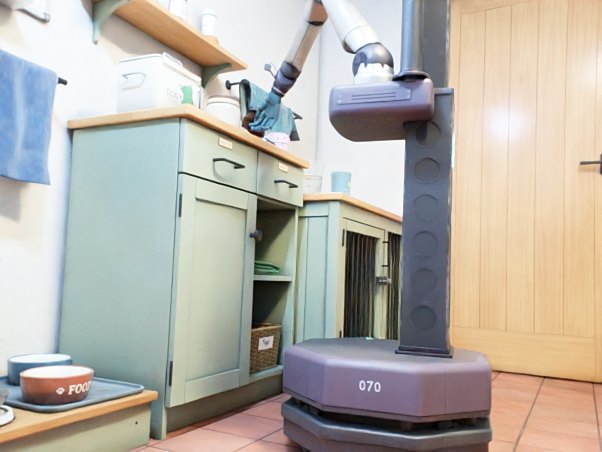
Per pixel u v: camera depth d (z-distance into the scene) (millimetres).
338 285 2061
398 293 2808
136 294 1494
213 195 1570
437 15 1391
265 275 1882
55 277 1632
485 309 2794
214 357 1590
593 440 1603
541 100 2751
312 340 1536
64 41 1664
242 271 1719
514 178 2778
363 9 3172
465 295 2843
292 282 2058
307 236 2139
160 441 1409
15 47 1525
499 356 2745
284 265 2081
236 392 1771
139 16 1838
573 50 2702
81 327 1580
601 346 2548
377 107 1310
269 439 1453
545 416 1858
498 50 2868
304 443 1288
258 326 2085
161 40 2016
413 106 1284
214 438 1446
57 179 1638
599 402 2140
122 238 1534
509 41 2846
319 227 2113
